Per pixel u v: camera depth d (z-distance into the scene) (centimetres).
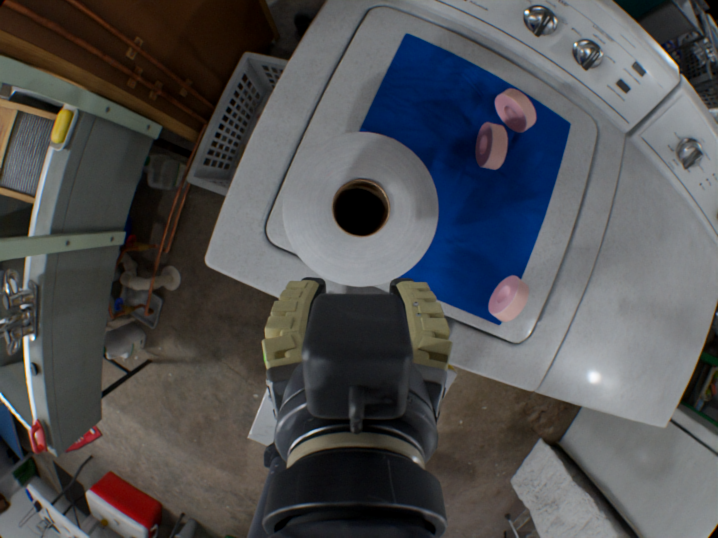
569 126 45.3
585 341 51.7
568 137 45.7
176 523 152.8
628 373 53.1
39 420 60.1
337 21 43.5
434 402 10.0
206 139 107.8
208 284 142.6
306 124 46.7
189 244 140.1
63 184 53.3
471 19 41.2
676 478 62.1
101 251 78.8
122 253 97.1
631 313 51.1
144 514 144.6
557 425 155.1
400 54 44.0
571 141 45.8
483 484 160.1
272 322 13.2
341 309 7.5
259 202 47.8
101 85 50.8
